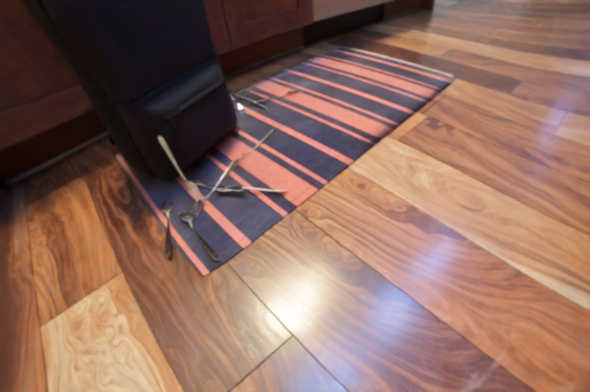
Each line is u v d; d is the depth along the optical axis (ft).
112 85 1.278
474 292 1.134
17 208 1.854
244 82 2.907
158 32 1.347
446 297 1.138
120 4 1.144
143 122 1.456
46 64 1.762
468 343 0.993
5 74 1.653
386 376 0.956
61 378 1.030
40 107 1.844
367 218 1.491
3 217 1.798
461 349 0.982
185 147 1.673
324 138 2.014
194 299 1.255
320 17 3.233
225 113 1.874
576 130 1.863
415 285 1.198
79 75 1.326
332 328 1.111
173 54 1.470
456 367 0.941
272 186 1.718
